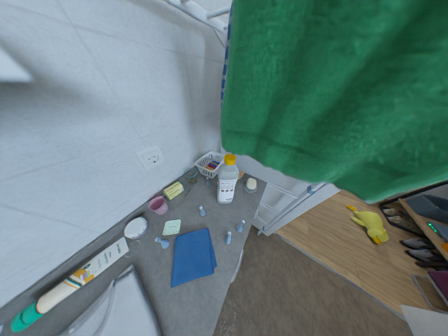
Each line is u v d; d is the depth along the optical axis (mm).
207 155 650
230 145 237
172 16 278
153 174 411
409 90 95
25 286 268
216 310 263
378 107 105
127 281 282
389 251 1097
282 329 749
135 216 409
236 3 123
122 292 269
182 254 327
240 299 827
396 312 834
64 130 213
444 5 80
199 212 439
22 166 197
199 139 558
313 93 123
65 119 209
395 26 91
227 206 462
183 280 287
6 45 157
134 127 299
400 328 791
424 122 106
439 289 870
